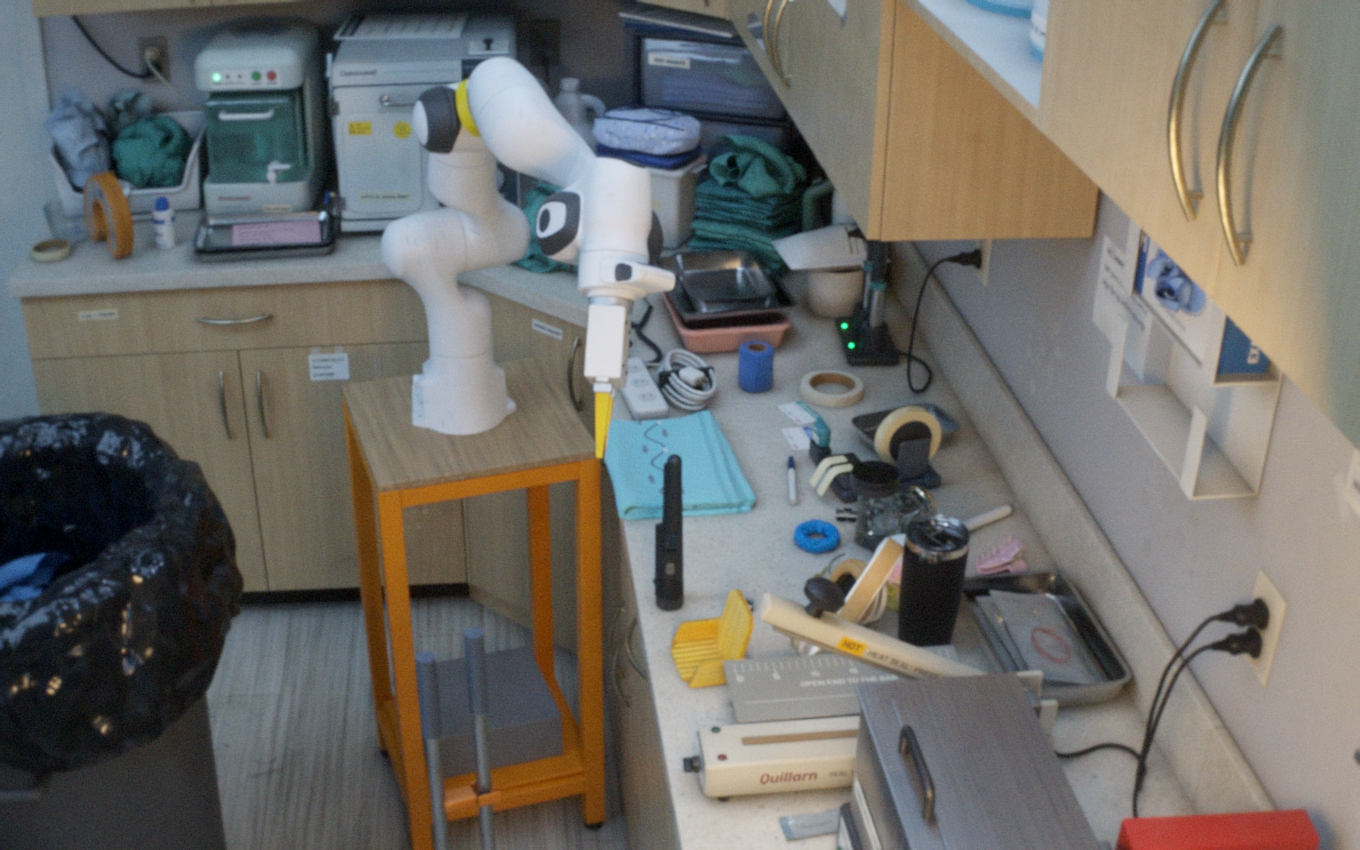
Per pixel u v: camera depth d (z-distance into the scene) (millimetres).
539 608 3283
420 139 2375
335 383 3473
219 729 3387
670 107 3365
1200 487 1728
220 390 3420
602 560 3370
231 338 3392
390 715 3216
